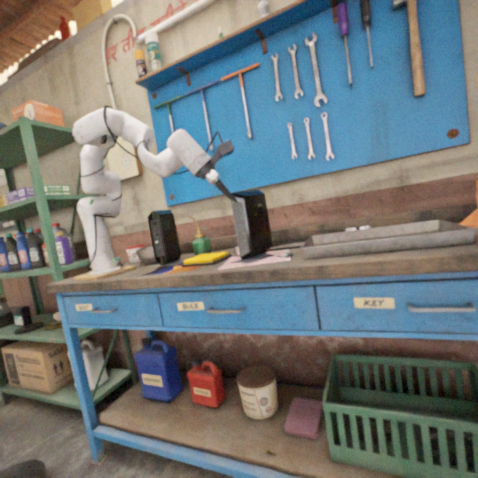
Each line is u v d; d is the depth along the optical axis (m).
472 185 1.002
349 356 1.137
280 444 1.014
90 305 1.157
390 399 1.097
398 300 0.671
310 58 1.148
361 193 1.158
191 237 1.546
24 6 1.750
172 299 0.967
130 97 1.584
